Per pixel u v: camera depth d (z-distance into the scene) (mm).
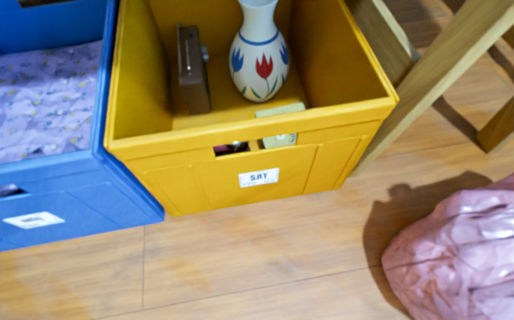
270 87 538
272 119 289
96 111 306
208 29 625
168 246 473
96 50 549
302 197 505
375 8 410
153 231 487
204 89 535
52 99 502
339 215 486
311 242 466
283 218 488
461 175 513
